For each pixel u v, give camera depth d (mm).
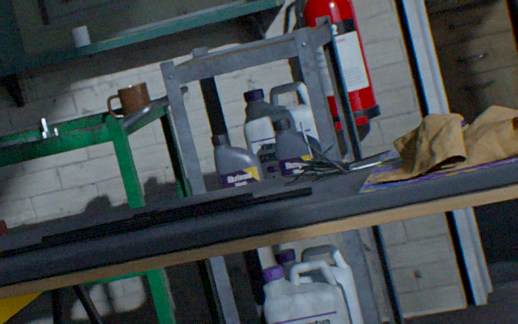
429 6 7246
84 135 3546
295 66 4353
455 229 4504
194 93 4458
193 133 4481
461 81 7165
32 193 4672
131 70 4504
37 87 4604
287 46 3369
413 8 4225
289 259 3717
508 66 7101
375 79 4291
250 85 4403
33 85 4607
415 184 2160
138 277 4615
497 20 7067
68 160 4616
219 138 3514
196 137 4480
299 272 3541
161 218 2389
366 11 4265
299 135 3477
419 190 2156
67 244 2452
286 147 3483
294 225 2221
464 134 2219
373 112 4170
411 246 4346
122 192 4582
